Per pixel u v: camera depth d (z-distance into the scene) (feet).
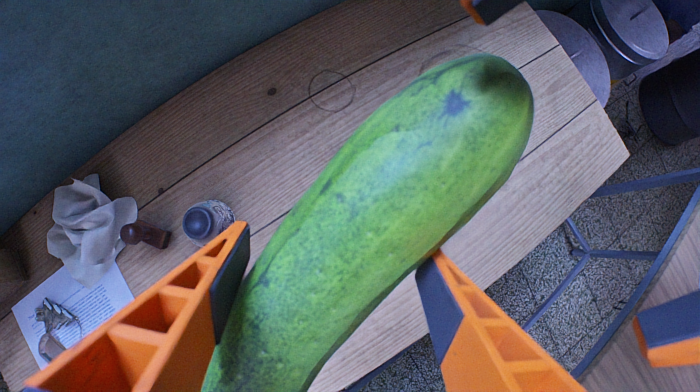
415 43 1.469
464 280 0.293
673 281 1.499
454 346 0.250
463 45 1.489
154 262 1.271
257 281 0.293
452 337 0.253
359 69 1.431
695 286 1.511
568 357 4.039
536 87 1.495
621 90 4.640
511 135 0.264
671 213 4.460
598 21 2.667
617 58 2.759
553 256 4.188
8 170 0.962
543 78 1.506
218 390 0.279
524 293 4.098
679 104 3.874
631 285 4.242
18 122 0.838
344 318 0.290
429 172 0.252
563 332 4.076
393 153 0.260
